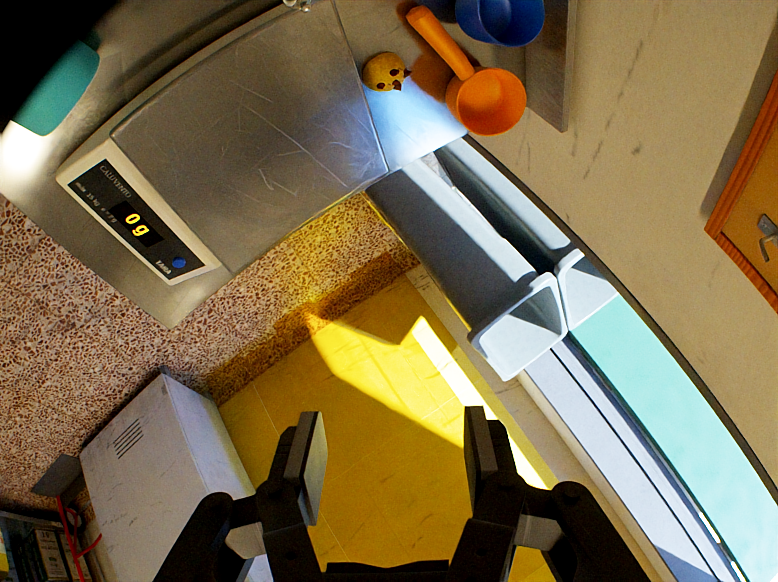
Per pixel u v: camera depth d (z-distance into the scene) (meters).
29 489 1.594
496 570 0.109
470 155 1.329
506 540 0.116
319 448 0.168
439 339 2.113
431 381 2.066
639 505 1.624
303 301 2.053
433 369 2.080
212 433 1.890
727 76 0.322
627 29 0.380
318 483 0.163
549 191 0.814
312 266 1.900
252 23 0.285
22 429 1.342
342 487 1.983
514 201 1.261
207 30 0.278
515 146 0.802
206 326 1.764
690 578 1.533
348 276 2.107
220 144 0.340
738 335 0.584
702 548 1.545
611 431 1.704
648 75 0.414
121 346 1.499
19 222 0.804
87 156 0.268
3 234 0.779
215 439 1.886
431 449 1.990
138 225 0.373
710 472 1.579
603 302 1.620
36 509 1.726
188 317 1.653
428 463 1.976
